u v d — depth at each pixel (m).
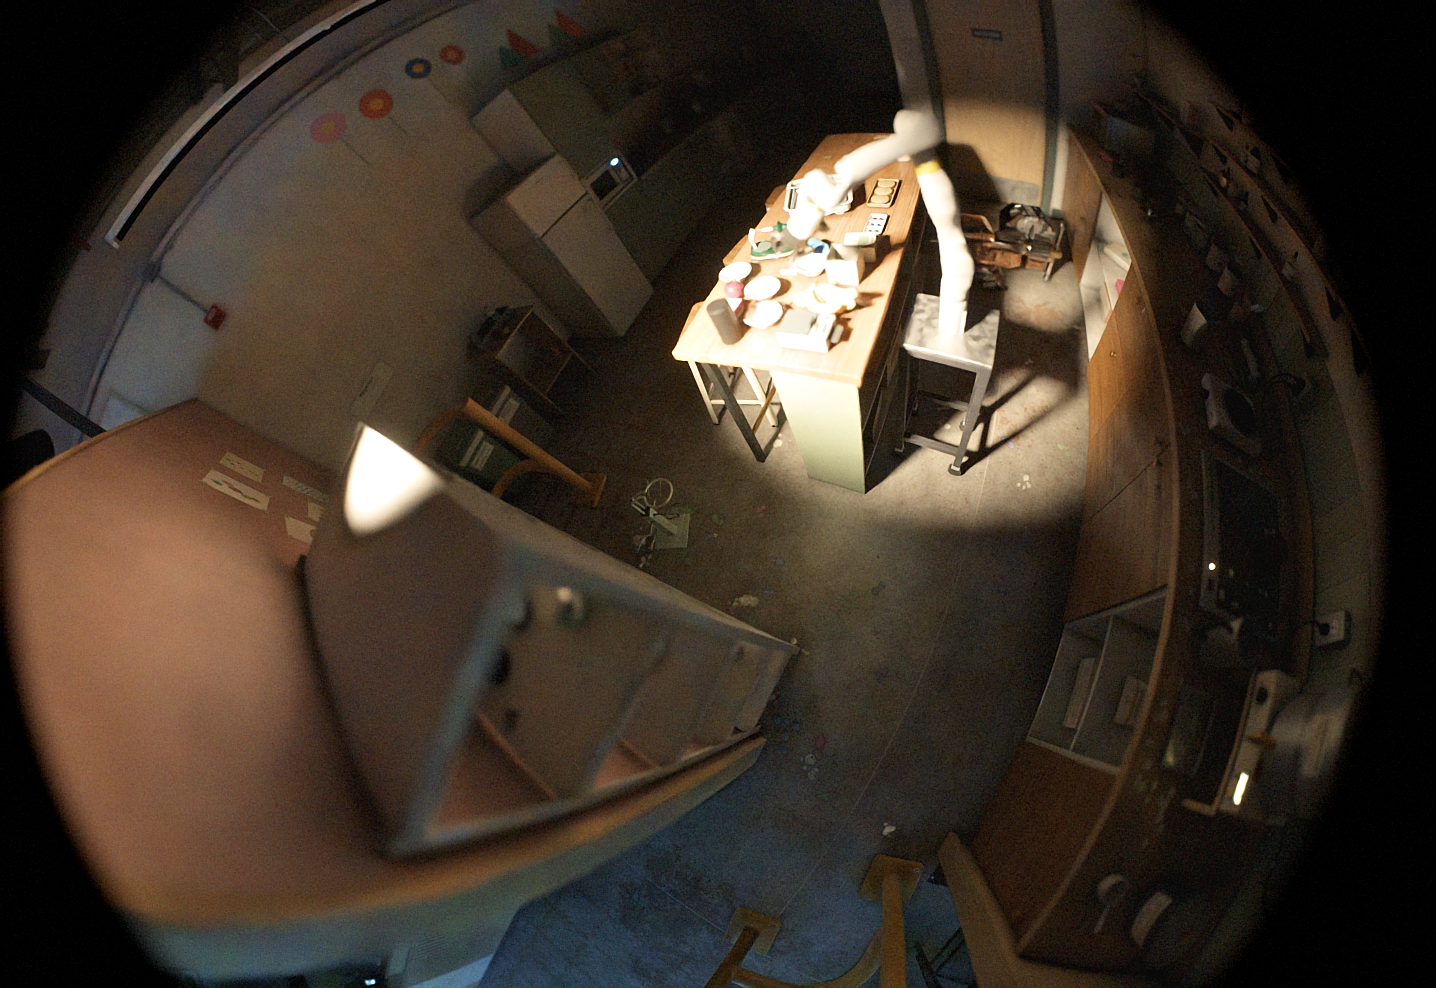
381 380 2.099
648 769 0.906
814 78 3.560
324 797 0.292
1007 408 1.623
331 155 1.068
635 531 2.315
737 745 1.397
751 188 3.358
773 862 1.380
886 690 1.487
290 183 0.962
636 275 2.878
